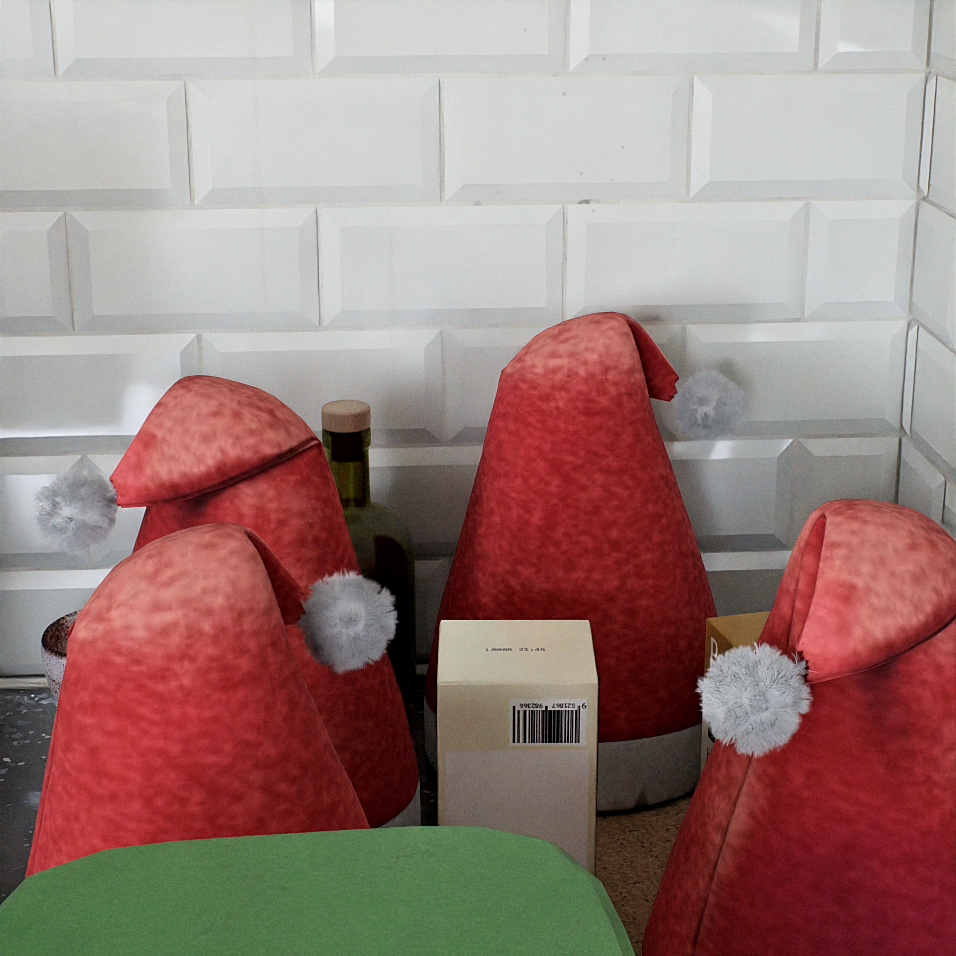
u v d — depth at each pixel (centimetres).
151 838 69.4
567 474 103.4
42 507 92.7
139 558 71.7
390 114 112.9
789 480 122.5
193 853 59.3
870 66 114.3
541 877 57.9
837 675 72.4
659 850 101.3
